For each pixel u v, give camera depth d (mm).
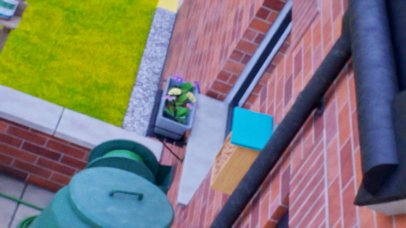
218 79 5758
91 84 7652
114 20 8614
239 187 3748
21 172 6276
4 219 5965
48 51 7793
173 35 8542
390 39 3017
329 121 3395
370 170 2424
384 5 3212
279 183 3607
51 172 6262
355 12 3159
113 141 5619
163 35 8686
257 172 3689
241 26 5749
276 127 3979
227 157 4059
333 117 3374
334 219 2921
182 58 7392
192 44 7244
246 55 5664
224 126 5626
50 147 6161
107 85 7750
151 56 8316
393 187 2377
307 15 4364
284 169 3630
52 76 7531
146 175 5521
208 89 5807
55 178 6285
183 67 7136
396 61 2973
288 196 3470
